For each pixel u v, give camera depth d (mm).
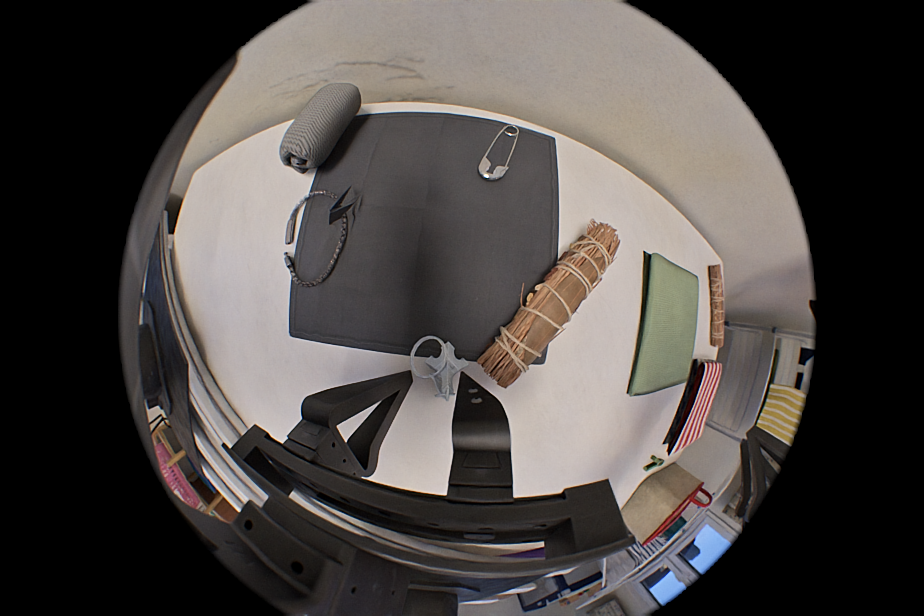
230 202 108
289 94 77
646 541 106
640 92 60
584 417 169
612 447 181
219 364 121
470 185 141
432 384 150
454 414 68
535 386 160
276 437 136
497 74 99
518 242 148
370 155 129
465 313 148
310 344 137
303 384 138
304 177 123
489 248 146
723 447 410
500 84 110
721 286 165
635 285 166
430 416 152
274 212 122
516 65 84
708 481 386
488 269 147
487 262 147
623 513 196
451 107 132
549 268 153
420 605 82
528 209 147
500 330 145
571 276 126
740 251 144
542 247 151
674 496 130
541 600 547
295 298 132
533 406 161
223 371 122
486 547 178
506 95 124
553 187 148
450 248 143
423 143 133
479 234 144
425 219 139
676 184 143
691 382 188
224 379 123
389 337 143
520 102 130
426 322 145
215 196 100
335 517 131
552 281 132
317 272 133
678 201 169
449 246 143
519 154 143
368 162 130
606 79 66
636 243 163
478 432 58
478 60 84
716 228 155
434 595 109
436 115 131
